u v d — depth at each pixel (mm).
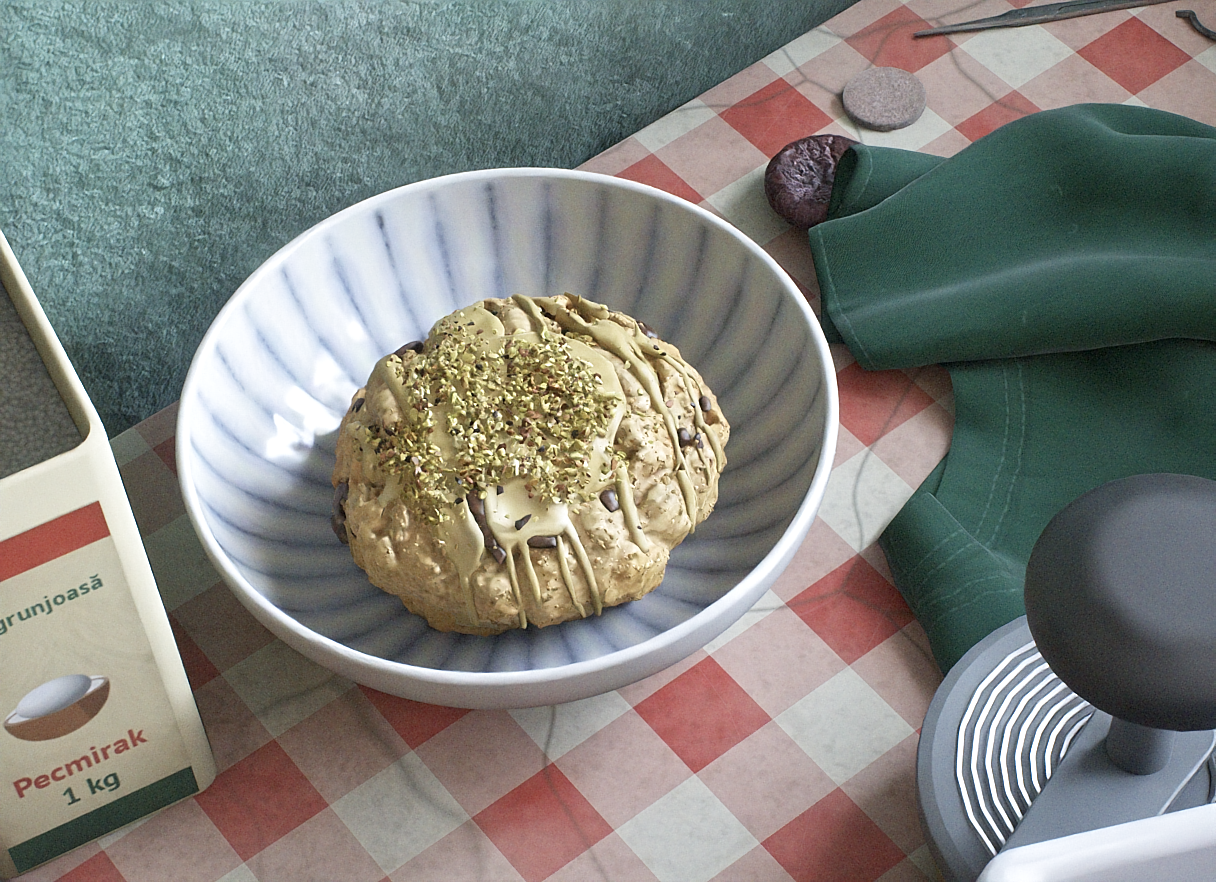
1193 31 783
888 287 713
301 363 680
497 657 635
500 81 750
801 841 616
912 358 693
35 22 624
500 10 731
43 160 655
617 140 804
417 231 689
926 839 586
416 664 628
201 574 675
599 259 693
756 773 629
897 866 611
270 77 688
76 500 531
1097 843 443
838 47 787
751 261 664
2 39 621
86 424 528
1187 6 790
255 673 654
